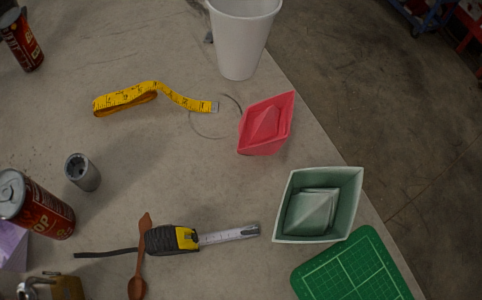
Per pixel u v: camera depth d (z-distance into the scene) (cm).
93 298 26.0
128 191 33.2
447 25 245.6
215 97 41.1
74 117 37.0
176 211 32.8
